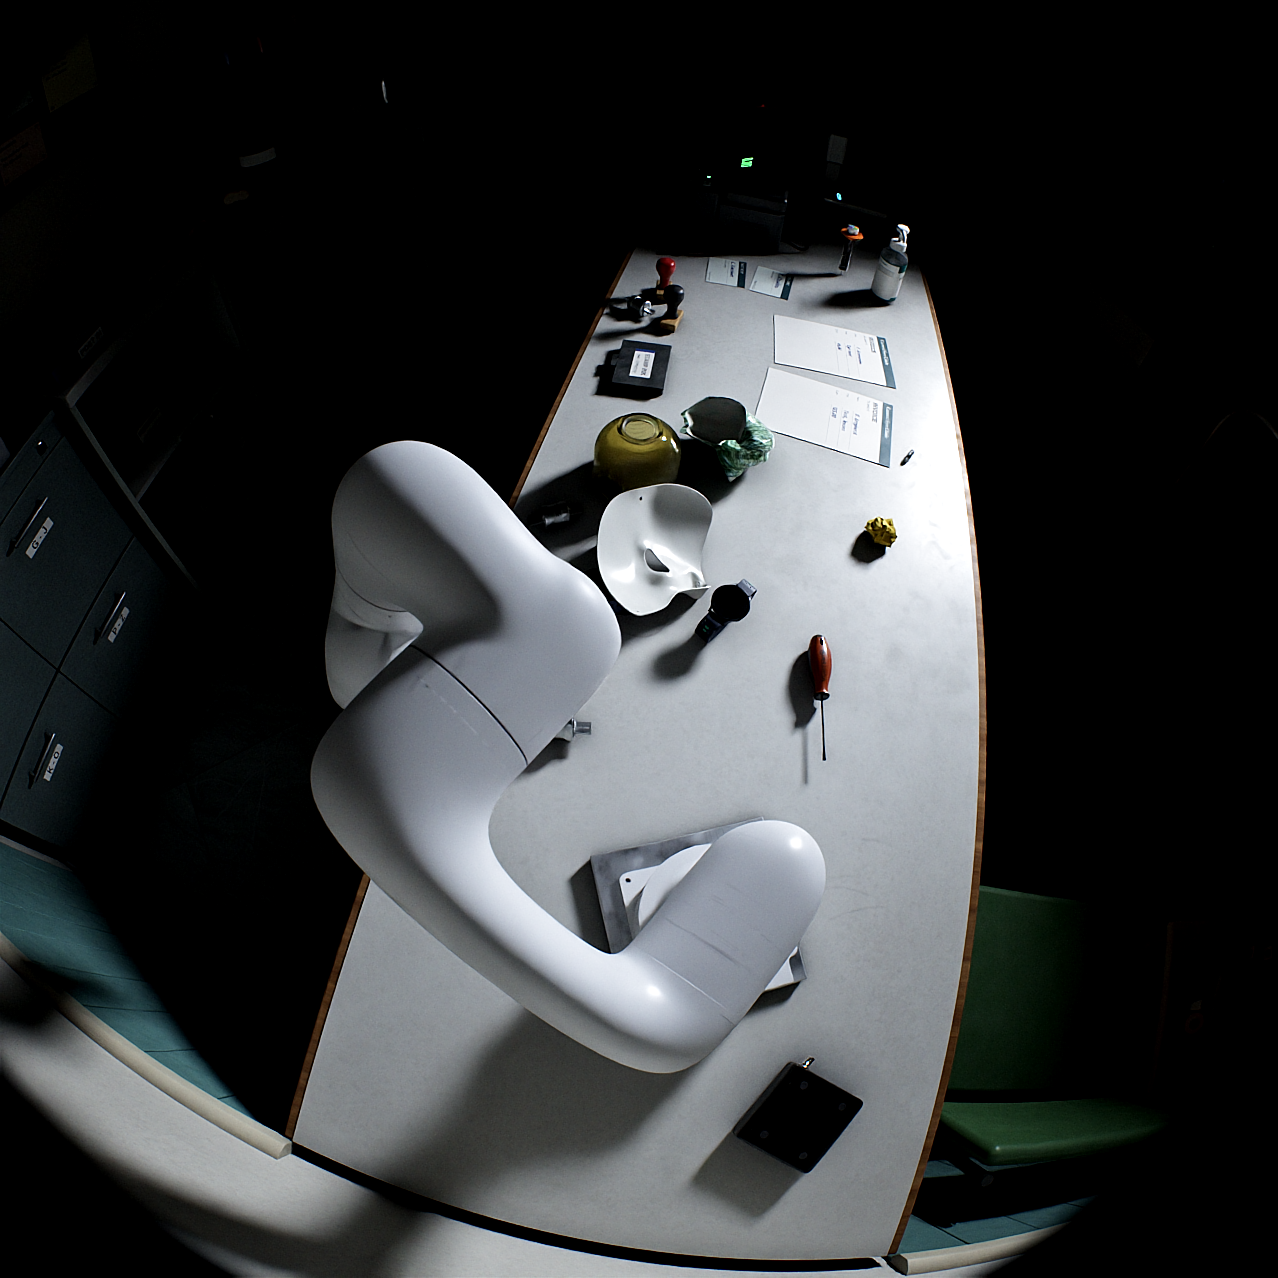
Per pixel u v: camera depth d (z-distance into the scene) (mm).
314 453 2151
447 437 2188
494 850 617
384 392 2319
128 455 1422
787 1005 534
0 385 1069
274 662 1720
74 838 1249
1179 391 2711
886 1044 504
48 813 1155
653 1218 410
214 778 1525
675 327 1043
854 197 1374
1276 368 2272
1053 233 1858
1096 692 1708
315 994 1251
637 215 3134
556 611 298
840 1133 436
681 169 1480
